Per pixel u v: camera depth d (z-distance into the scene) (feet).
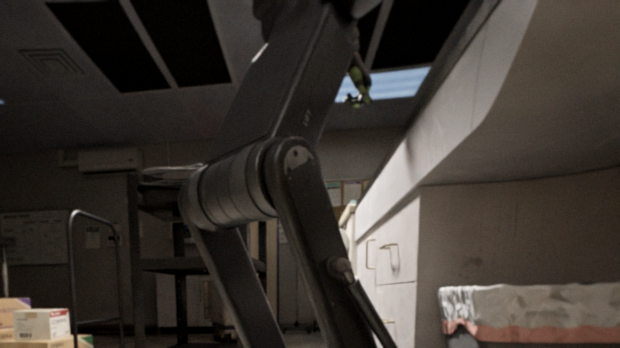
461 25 11.288
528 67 1.848
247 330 3.074
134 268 6.634
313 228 2.189
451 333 2.967
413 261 3.403
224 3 9.958
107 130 17.321
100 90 13.911
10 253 20.406
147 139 18.437
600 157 2.800
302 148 2.095
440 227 3.240
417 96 14.706
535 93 1.921
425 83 13.836
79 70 12.605
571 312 2.308
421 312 3.337
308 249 2.190
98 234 19.678
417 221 3.289
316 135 2.325
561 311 2.314
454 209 3.209
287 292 18.723
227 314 14.094
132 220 6.544
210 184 2.402
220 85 13.707
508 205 3.151
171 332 18.432
